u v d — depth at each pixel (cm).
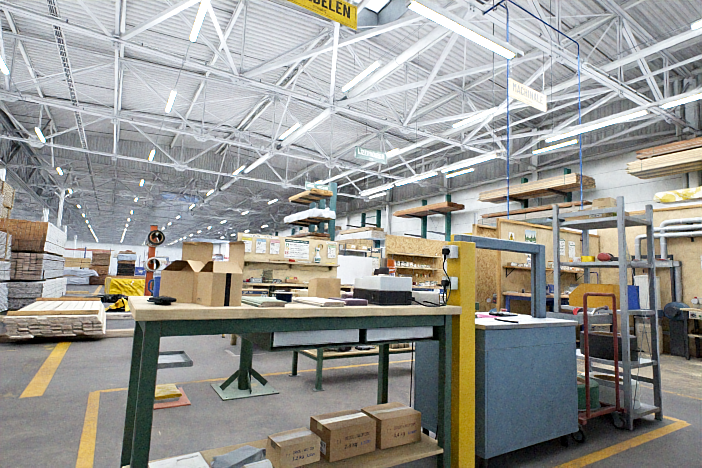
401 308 181.1
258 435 248.0
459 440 199.6
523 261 629.2
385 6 1137.5
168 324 133.5
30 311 518.5
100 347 501.4
